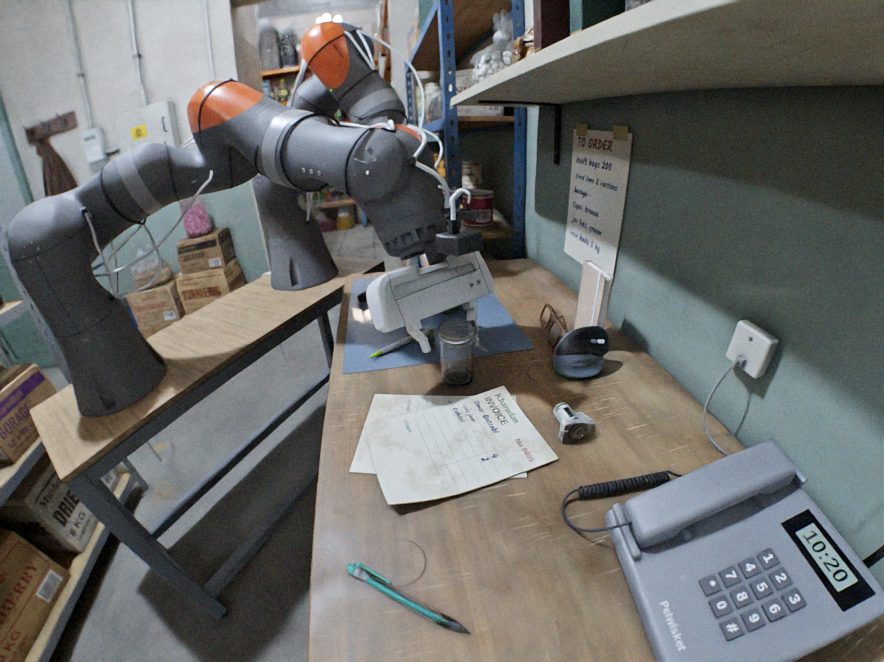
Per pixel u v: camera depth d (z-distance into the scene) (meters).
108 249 1.846
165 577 0.608
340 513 0.354
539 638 0.231
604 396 0.497
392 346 0.632
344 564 0.301
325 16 3.372
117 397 0.576
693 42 0.196
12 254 0.387
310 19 3.605
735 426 0.396
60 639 0.600
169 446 1.381
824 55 0.146
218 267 1.859
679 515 0.252
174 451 1.357
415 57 1.376
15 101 1.235
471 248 0.423
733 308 0.390
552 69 0.365
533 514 0.343
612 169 0.599
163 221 1.861
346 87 0.707
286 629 0.770
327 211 4.978
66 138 1.445
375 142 0.410
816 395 0.275
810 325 0.279
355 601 0.268
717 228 0.396
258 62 1.899
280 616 0.802
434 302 0.497
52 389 0.792
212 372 0.715
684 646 0.186
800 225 0.275
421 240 0.473
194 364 0.731
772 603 0.176
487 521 0.340
